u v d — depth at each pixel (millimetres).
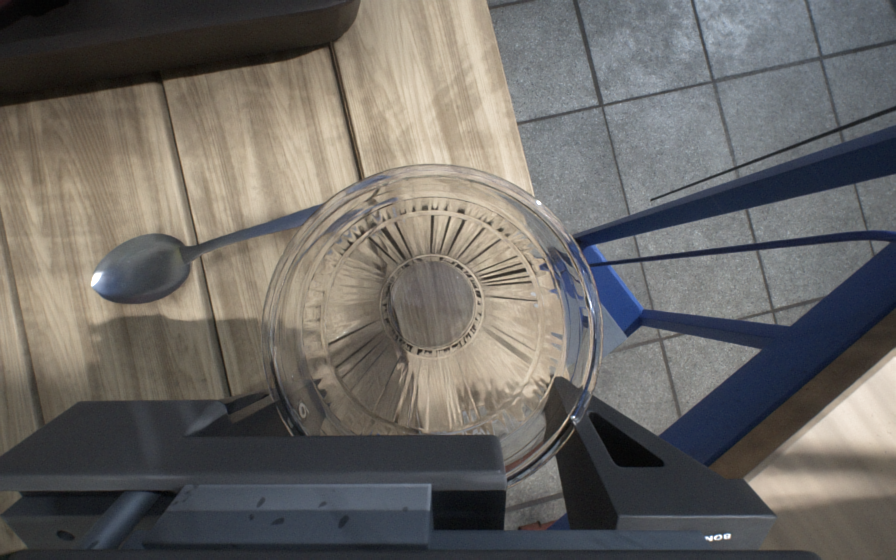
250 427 74
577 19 1060
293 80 211
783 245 197
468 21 217
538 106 1043
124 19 206
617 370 1025
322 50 212
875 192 1081
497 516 53
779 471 135
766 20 1086
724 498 68
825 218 1071
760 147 1070
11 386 198
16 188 202
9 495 195
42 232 201
